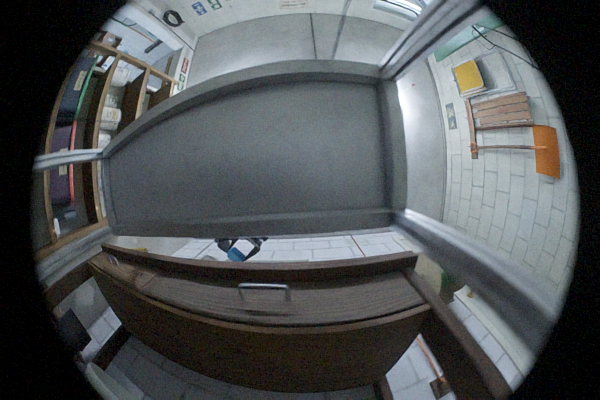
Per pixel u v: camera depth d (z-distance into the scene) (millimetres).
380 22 1068
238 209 326
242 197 319
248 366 259
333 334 212
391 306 240
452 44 543
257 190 316
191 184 310
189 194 316
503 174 731
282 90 263
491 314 366
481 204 1129
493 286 65
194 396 230
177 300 249
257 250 622
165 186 309
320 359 239
